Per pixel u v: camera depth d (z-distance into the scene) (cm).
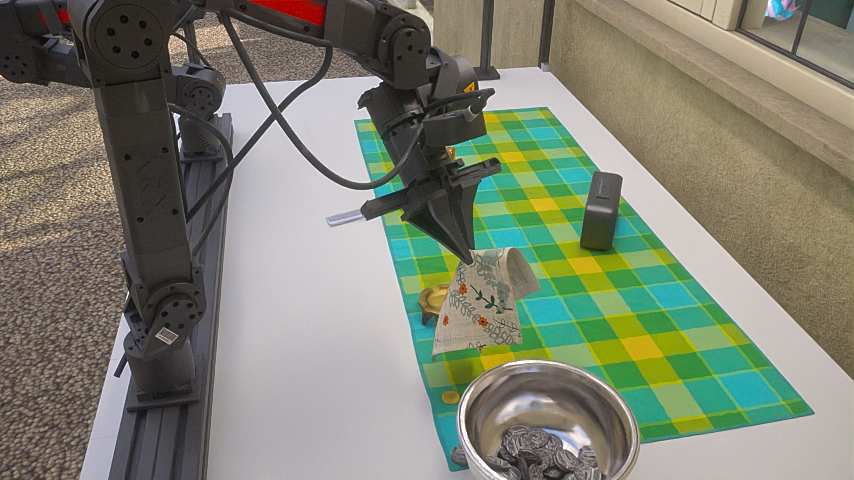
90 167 311.9
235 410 76.2
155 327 65.4
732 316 90.9
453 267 99.0
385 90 70.9
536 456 66.7
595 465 68.6
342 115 143.4
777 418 76.3
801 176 99.8
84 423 188.8
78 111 363.6
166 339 66.7
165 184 60.9
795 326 89.4
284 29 58.4
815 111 99.7
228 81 402.6
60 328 221.0
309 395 78.2
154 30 52.9
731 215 116.3
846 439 74.0
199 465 65.4
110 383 79.7
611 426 68.7
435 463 70.7
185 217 68.4
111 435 73.4
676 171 130.7
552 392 72.7
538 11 185.8
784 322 90.1
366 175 121.8
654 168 138.2
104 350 212.9
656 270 99.2
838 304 95.8
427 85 72.0
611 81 151.1
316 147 130.8
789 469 70.7
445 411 76.4
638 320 89.8
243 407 76.5
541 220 110.0
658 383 80.4
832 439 74.0
